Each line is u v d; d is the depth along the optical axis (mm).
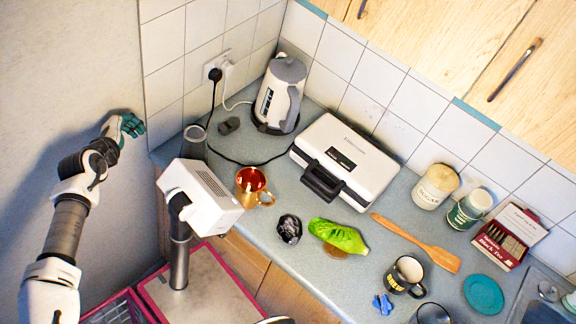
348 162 1295
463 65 833
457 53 826
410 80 1297
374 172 1298
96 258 1469
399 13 851
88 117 999
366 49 1329
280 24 1467
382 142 1505
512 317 1235
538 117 802
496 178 1311
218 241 1420
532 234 1296
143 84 1078
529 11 729
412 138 1417
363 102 1454
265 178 1214
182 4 1004
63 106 914
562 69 730
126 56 975
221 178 1302
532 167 1219
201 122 1412
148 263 1896
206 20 1116
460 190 1420
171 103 1226
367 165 1308
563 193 1205
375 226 1321
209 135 1387
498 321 1223
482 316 1221
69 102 921
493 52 784
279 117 1392
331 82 1490
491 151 1269
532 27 721
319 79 1516
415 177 1473
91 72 919
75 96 925
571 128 776
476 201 1264
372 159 1326
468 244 1357
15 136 859
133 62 1006
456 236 1365
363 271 1223
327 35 1388
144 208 1526
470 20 777
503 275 1317
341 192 1320
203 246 1204
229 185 1293
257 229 1228
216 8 1119
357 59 1370
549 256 1355
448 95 1250
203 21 1109
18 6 698
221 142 1381
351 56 1377
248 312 1125
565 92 748
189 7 1030
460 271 1292
